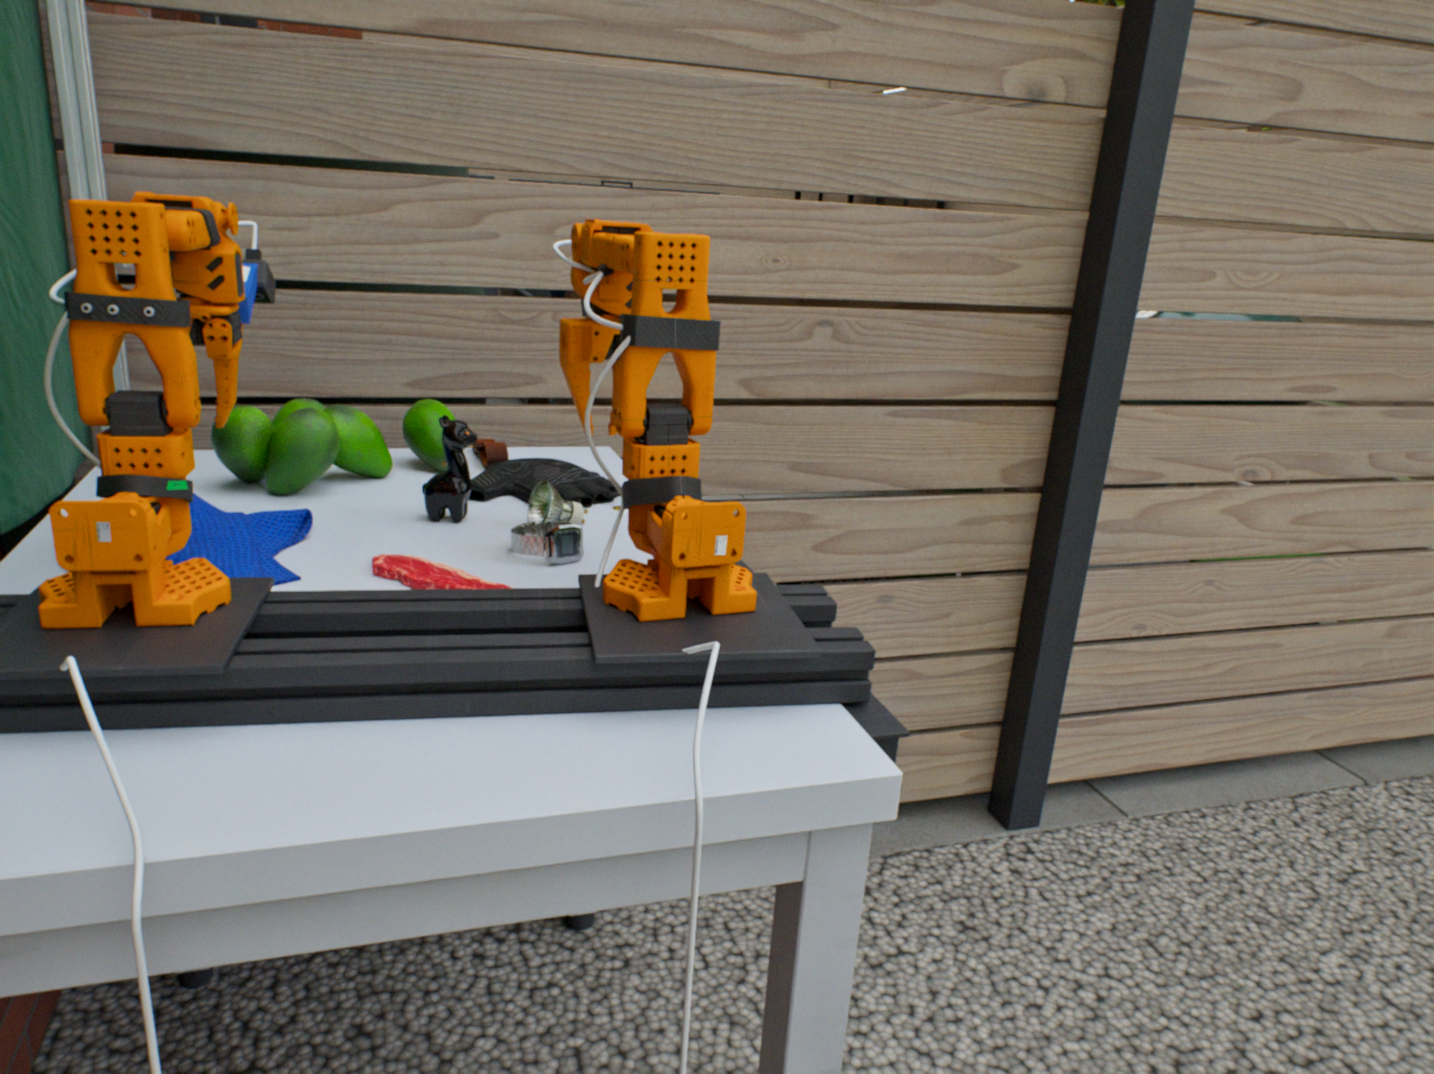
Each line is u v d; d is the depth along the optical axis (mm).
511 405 1429
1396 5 1635
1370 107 1682
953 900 1680
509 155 1314
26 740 589
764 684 679
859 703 704
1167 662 1947
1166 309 1690
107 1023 1333
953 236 1535
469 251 1337
